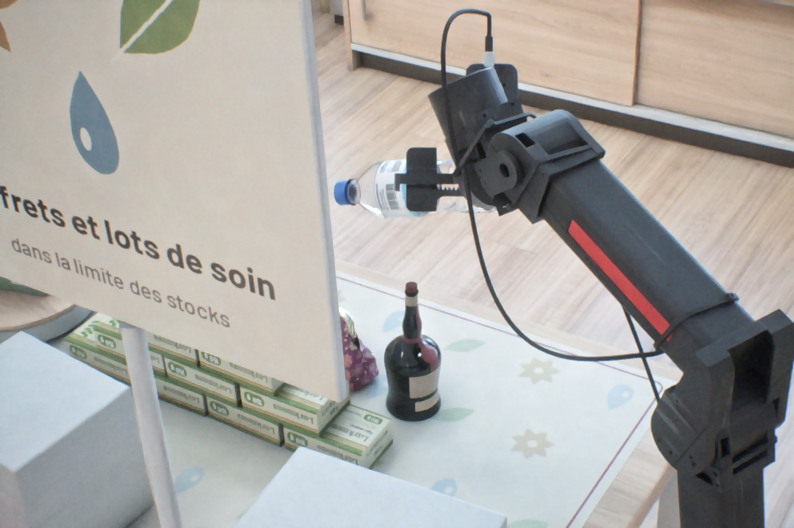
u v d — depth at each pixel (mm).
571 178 1060
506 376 1539
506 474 1411
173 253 733
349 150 3510
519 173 1080
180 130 677
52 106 721
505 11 3489
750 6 3151
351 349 1513
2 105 744
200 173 686
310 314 698
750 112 3294
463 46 3619
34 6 686
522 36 3501
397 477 1415
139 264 754
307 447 1437
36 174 761
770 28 3154
